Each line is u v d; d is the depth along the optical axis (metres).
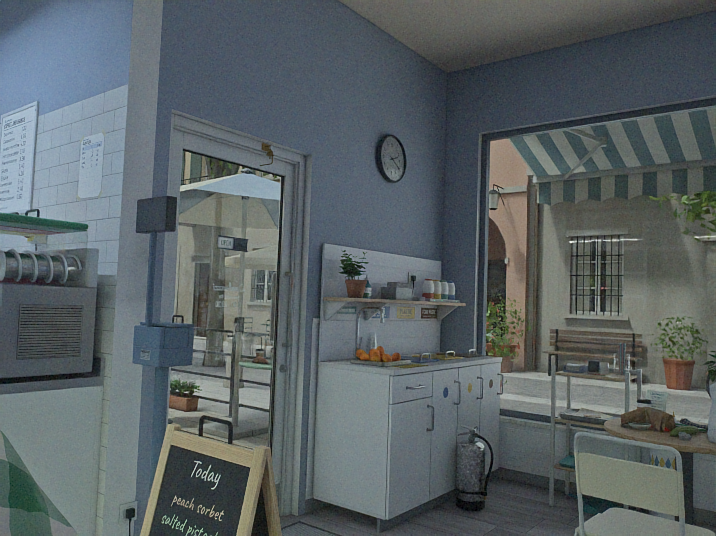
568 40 4.263
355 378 3.427
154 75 2.750
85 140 2.844
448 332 4.776
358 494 3.359
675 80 3.877
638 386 3.836
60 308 2.464
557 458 4.175
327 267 3.657
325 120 3.709
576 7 3.795
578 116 4.251
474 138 4.749
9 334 2.308
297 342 3.569
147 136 2.719
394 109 4.319
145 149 2.711
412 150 4.508
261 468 1.666
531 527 3.438
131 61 2.657
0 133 3.442
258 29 3.267
